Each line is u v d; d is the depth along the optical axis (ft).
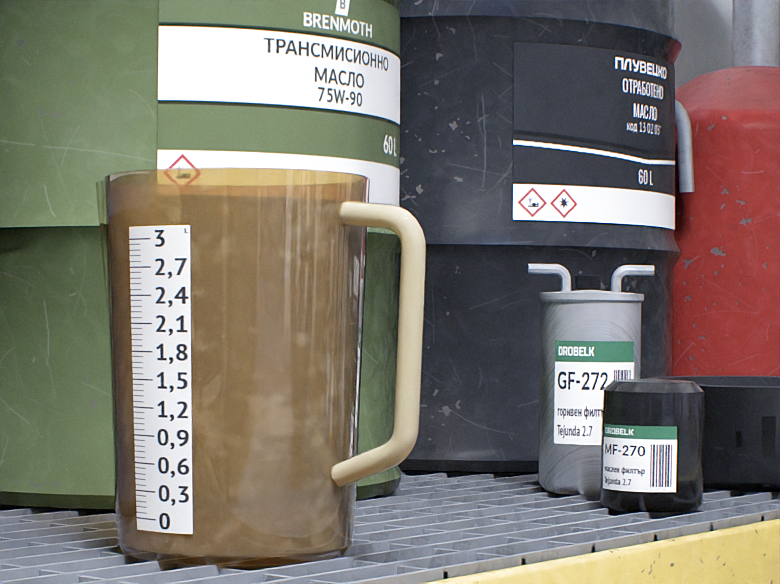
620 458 4.377
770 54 6.825
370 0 4.528
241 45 4.272
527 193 5.313
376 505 4.623
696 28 8.495
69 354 4.289
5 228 4.303
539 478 4.846
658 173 5.582
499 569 3.477
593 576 3.677
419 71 5.323
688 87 6.767
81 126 4.251
